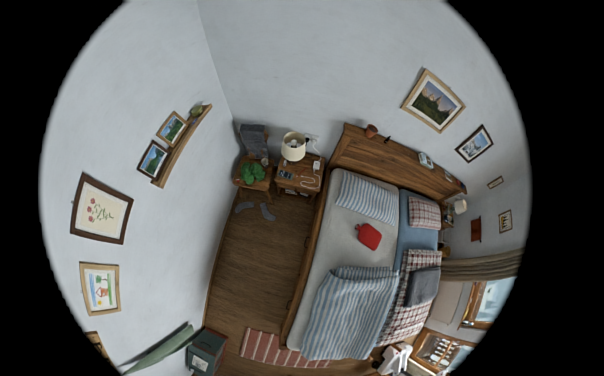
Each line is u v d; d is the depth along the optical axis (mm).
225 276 1509
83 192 141
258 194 1898
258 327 1255
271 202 1799
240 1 250
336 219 1232
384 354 773
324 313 787
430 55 224
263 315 1330
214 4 234
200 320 1137
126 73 181
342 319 752
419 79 395
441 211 1225
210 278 1439
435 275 785
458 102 306
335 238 1172
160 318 509
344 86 701
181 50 383
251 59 651
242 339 1156
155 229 625
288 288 1476
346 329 712
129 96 264
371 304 761
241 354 1025
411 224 1119
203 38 452
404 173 1147
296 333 853
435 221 1050
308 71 677
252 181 1433
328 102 861
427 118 584
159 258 649
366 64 506
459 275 752
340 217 1238
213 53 595
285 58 620
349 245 1146
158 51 263
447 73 229
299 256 1621
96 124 151
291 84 800
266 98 960
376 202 1173
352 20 291
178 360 433
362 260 1091
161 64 332
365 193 1192
